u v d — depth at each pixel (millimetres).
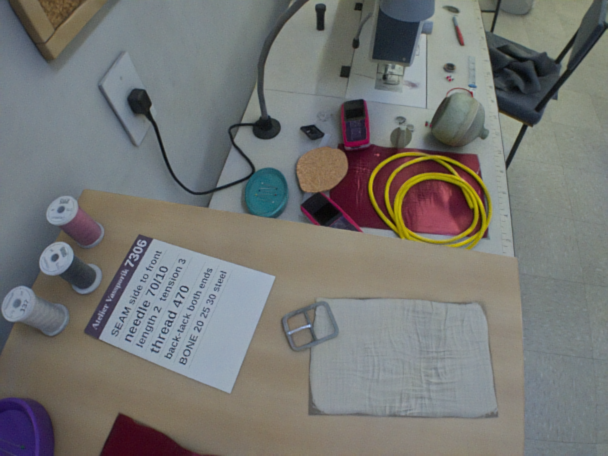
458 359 280
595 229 1435
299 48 868
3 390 277
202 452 256
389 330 296
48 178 363
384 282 318
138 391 278
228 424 265
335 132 727
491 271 319
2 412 252
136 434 261
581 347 1202
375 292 313
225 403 273
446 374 274
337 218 599
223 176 681
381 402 270
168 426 265
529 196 1526
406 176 667
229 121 871
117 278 326
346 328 298
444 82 794
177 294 317
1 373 284
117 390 278
